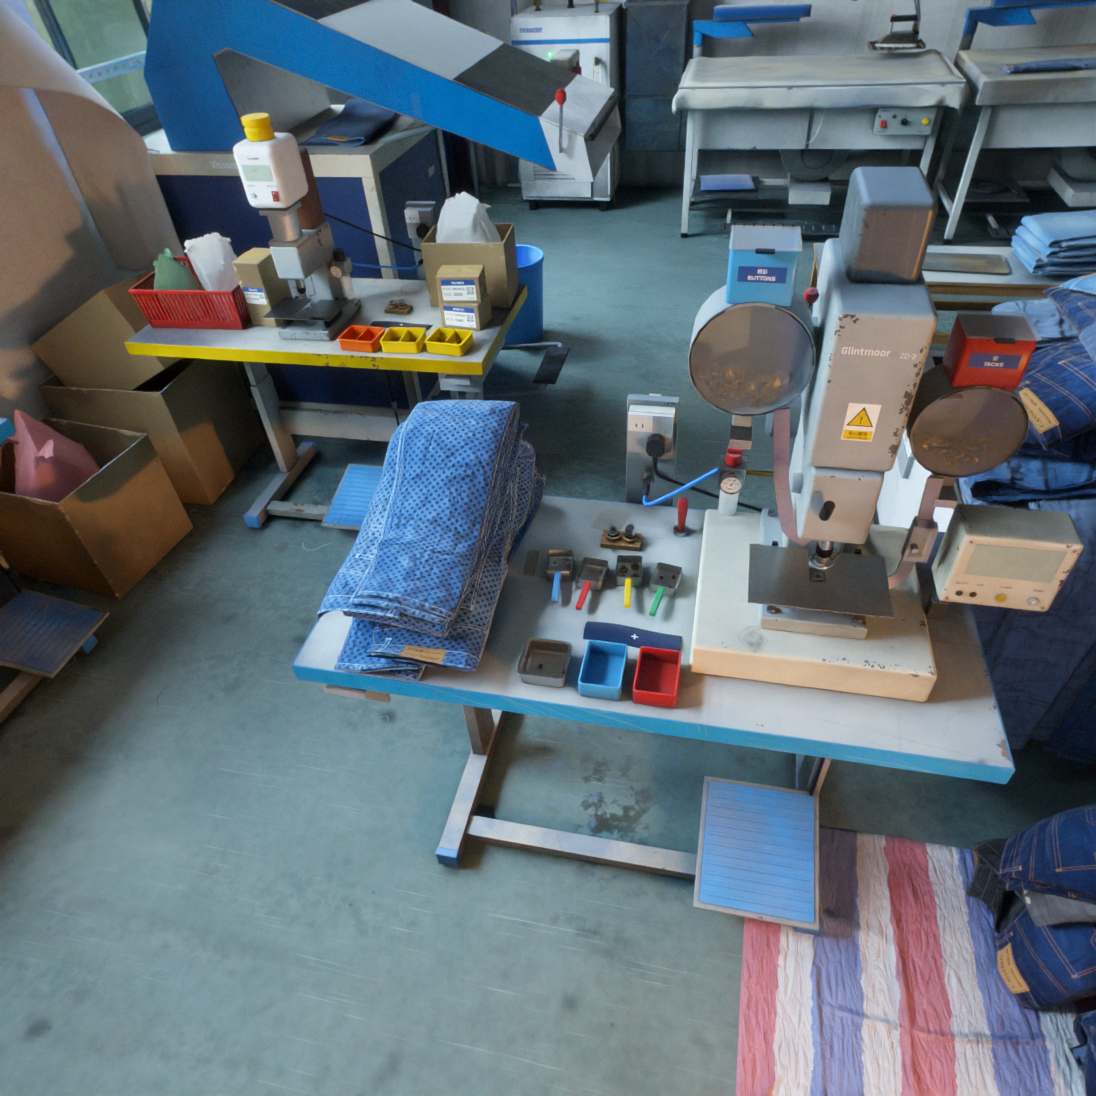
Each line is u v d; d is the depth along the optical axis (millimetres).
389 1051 1532
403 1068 1509
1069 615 1576
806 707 1195
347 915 1739
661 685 1239
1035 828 1595
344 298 2380
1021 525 1086
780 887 1644
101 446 2682
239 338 2295
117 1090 1512
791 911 1614
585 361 3636
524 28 4568
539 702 1232
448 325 2266
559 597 1405
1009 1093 1432
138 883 1822
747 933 1664
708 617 1255
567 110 2473
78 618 2382
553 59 2805
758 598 1177
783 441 1062
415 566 1289
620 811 1898
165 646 2397
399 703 2184
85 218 2874
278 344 2250
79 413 2736
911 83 3939
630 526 1483
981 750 1121
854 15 4663
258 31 2355
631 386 3440
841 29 4721
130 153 2662
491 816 1906
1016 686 1731
